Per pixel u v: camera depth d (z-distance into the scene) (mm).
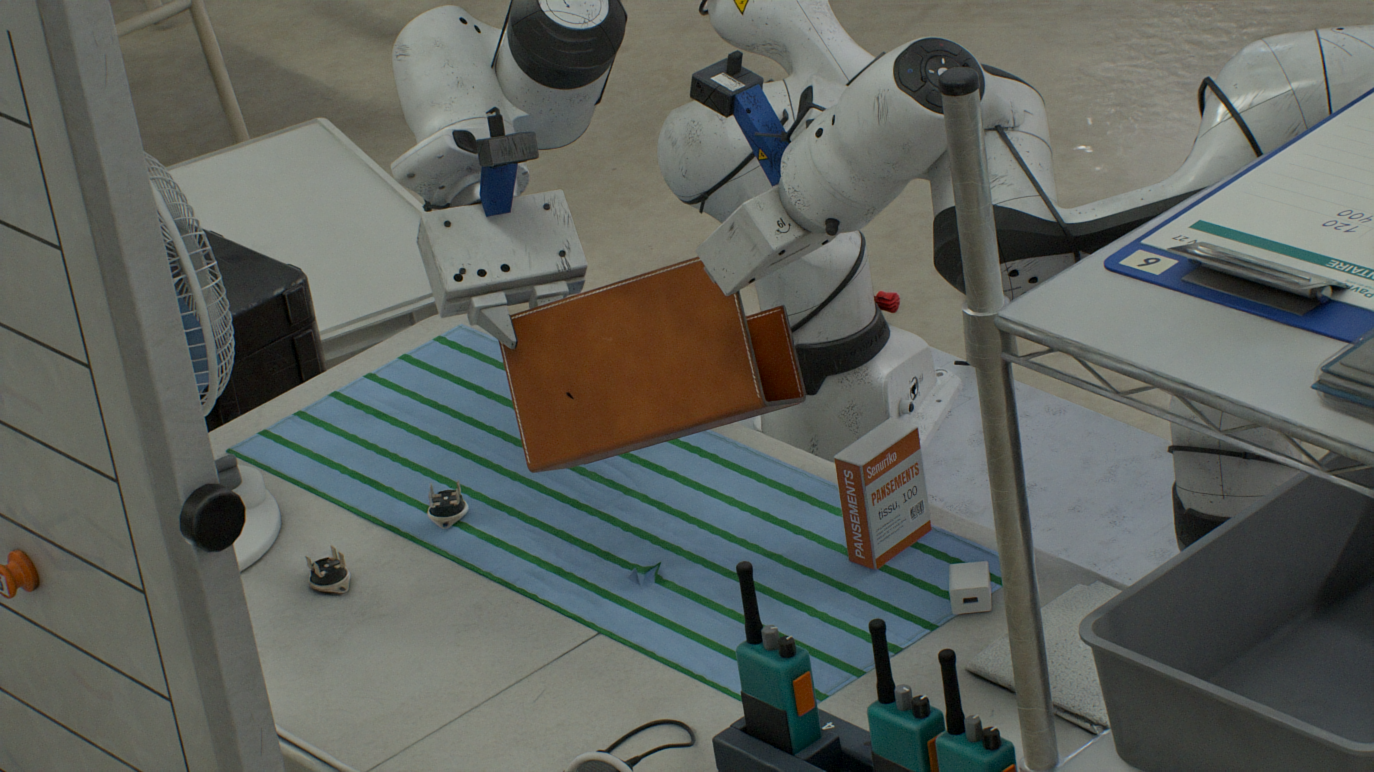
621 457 3817
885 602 3528
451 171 3489
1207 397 2578
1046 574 3532
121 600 2803
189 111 6518
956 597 3485
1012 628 2835
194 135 6433
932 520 3638
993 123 3123
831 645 3480
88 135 2529
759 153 3236
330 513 3805
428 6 6755
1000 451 2763
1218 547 2922
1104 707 3309
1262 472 3495
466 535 3732
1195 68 6121
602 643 3537
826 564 3597
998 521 2795
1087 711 3312
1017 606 2823
